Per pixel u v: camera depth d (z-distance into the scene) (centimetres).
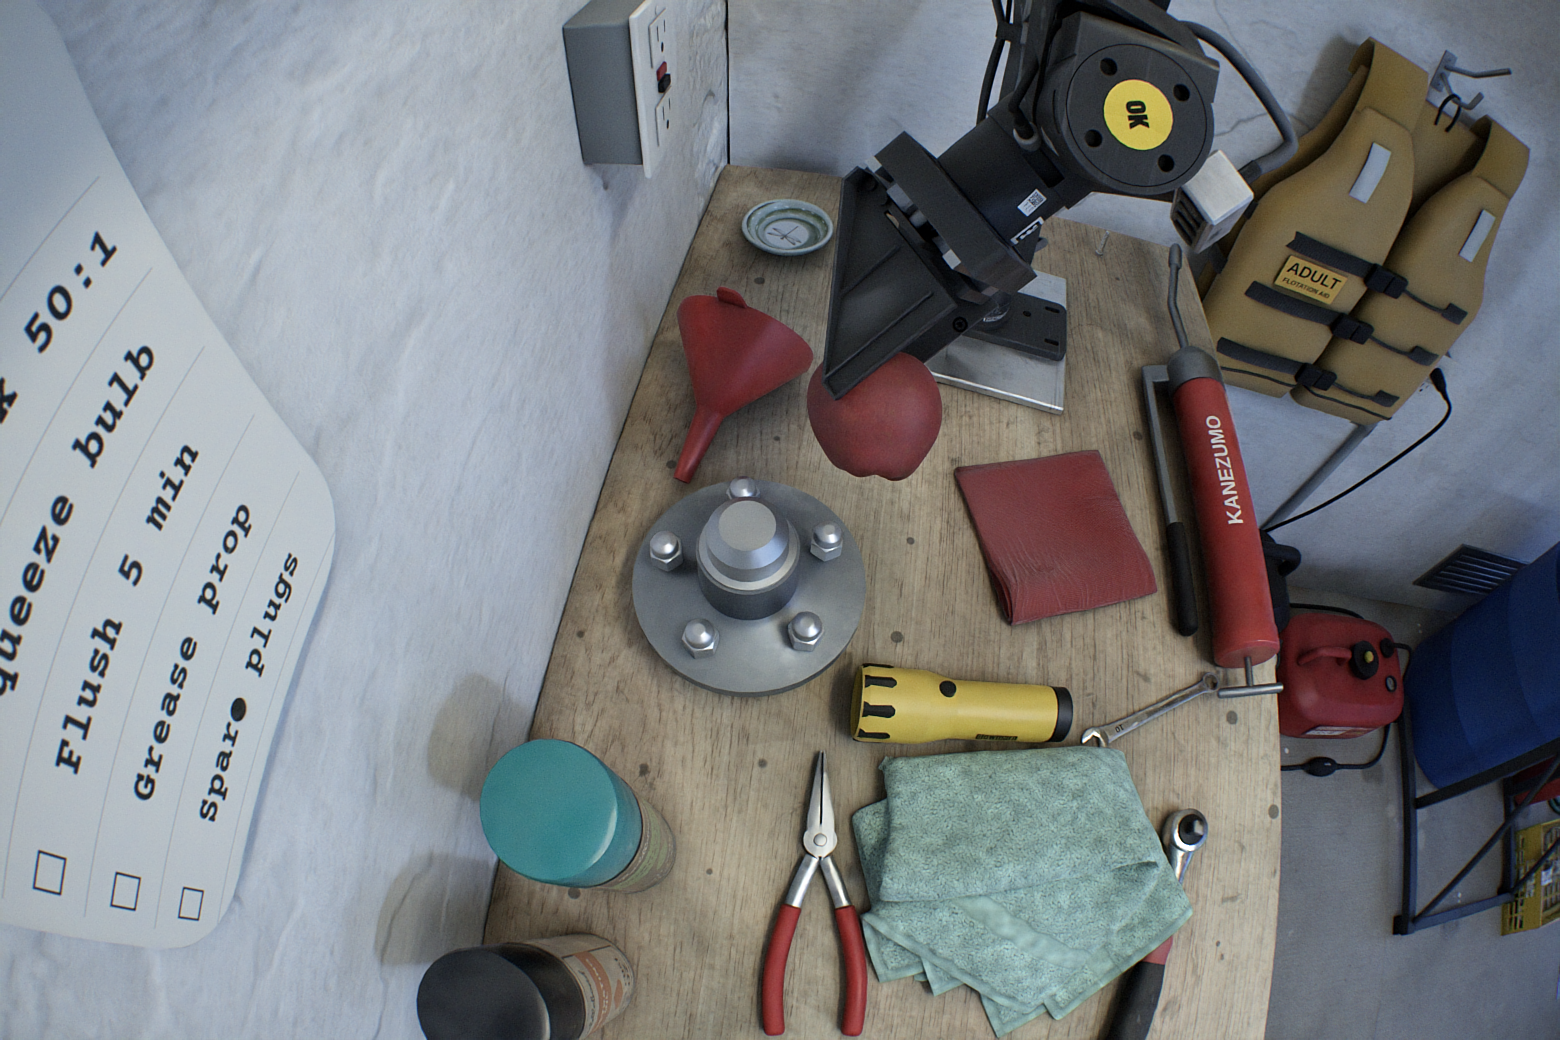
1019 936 38.8
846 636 48.2
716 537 43.4
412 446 29.7
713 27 64.9
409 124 23.3
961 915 39.9
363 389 25.1
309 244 19.7
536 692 50.1
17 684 8.7
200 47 11.6
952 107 74.5
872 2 64.4
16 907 7.2
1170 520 57.0
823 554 49.4
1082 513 58.4
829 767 48.4
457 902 37.7
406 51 21.2
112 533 12.1
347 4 16.9
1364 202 58.4
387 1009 28.0
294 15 14.7
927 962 39.9
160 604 14.0
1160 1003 38.9
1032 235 54.7
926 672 47.8
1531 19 31.4
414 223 25.9
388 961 28.7
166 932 12.7
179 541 14.7
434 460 31.9
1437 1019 89.4
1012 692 47.2
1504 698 97.0
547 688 50.4
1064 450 62.4
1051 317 68.0
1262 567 50.8
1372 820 120.5
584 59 34.9
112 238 10.3
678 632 47.8
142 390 12.6
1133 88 20.0
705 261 72.9
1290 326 77.5
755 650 47.4
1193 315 73.1
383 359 26.1
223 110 13.6
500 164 31.7
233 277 16.5
